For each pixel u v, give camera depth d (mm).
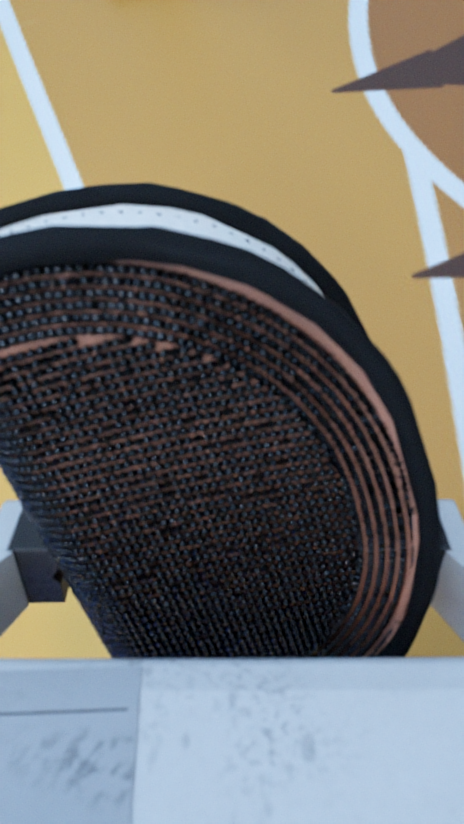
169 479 113
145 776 88
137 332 98
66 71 369
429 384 291
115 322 98
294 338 101
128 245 88
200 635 131
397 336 300
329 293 128
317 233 319
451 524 139
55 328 98
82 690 98
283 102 343
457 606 135
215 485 113
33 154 356
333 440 110
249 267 91
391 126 331
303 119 339
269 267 91
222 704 96
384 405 104
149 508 115
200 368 102
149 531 118
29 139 359
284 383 104
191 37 364
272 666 102
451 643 261
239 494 115
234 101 348
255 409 106
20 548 133
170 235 88
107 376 102
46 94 366
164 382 103
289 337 100
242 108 346
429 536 116
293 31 356
